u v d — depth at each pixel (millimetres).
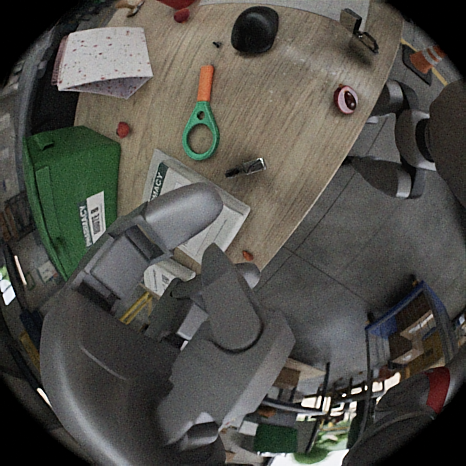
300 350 1838
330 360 1765
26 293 1992
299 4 68
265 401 1182
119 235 66
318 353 1757
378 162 349
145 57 179
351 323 1348
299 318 1556
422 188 245
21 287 1881
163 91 217
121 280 61
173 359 67
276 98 176
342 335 1465
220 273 64
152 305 2762
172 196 69
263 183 238
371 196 863
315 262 1223
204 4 99
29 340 1298
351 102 127
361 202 909
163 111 235
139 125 263
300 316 1538
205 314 104
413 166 229
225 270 64
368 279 1097
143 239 79
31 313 1775
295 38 117
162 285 390
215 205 74
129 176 330
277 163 218
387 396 51
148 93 225
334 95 133
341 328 1424
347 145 171
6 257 1902
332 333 1500
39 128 334
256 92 180
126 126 258
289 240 1227
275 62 149
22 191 2443
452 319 678
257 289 1566
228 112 207
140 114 251
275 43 131
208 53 164
